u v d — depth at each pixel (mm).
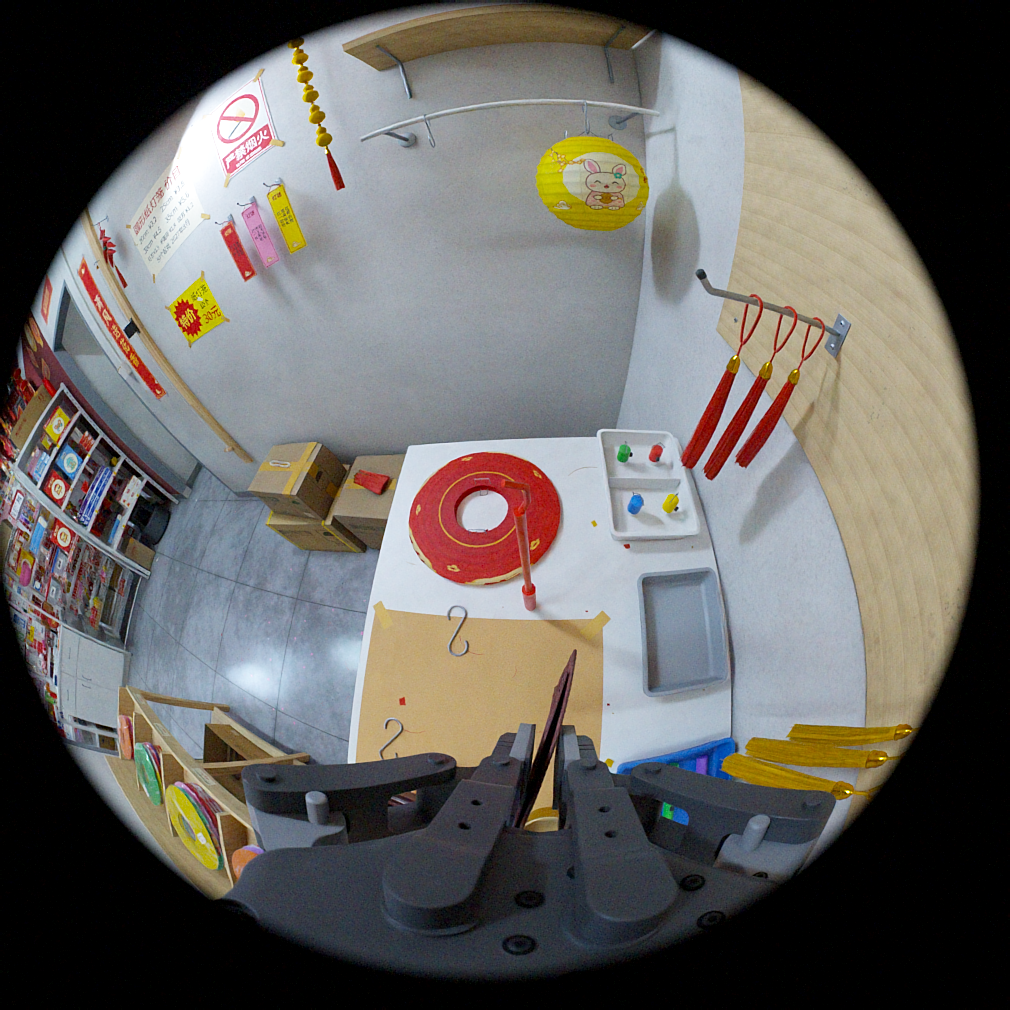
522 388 904
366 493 1096
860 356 84
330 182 358
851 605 108
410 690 343
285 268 536
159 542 1708
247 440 1186
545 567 417
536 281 605
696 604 339
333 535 1186
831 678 105
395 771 52
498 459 523
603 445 516
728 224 194
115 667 794
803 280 118
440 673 353
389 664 366
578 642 350
